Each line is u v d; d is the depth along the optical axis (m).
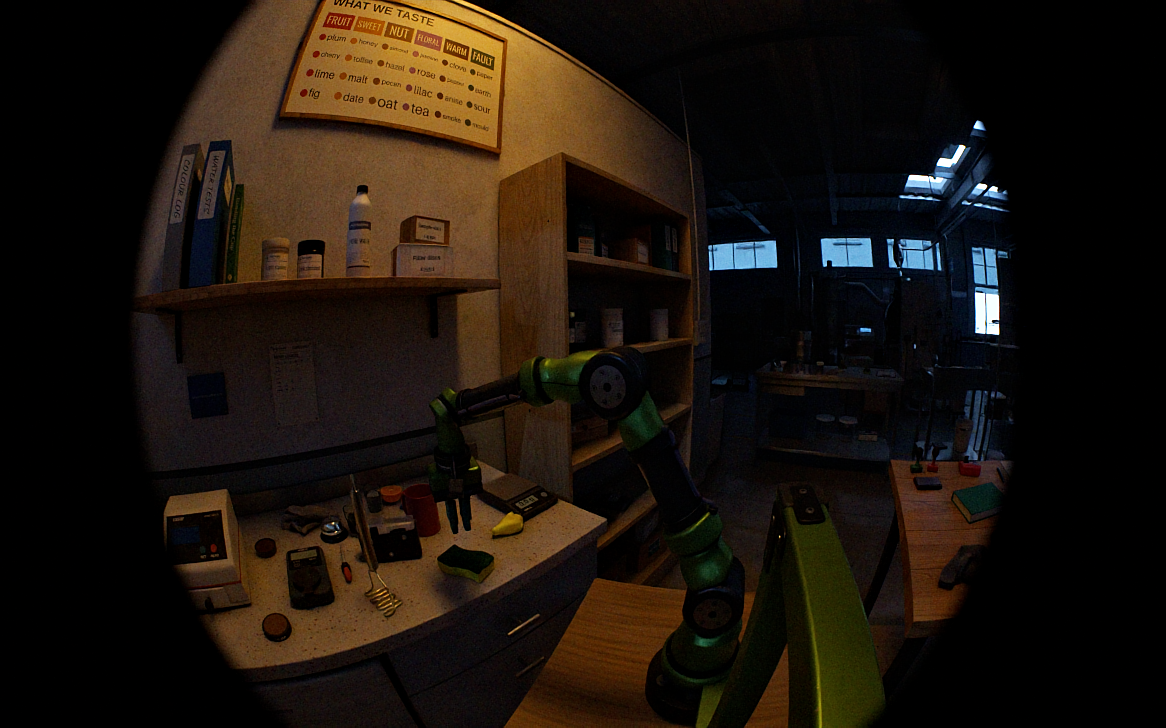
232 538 0.374
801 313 7.795
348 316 0.915
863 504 2.026
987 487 0.357
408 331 1.074
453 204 1.172
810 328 7.566
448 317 1.186
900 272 5.044
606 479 1.870
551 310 1.151
